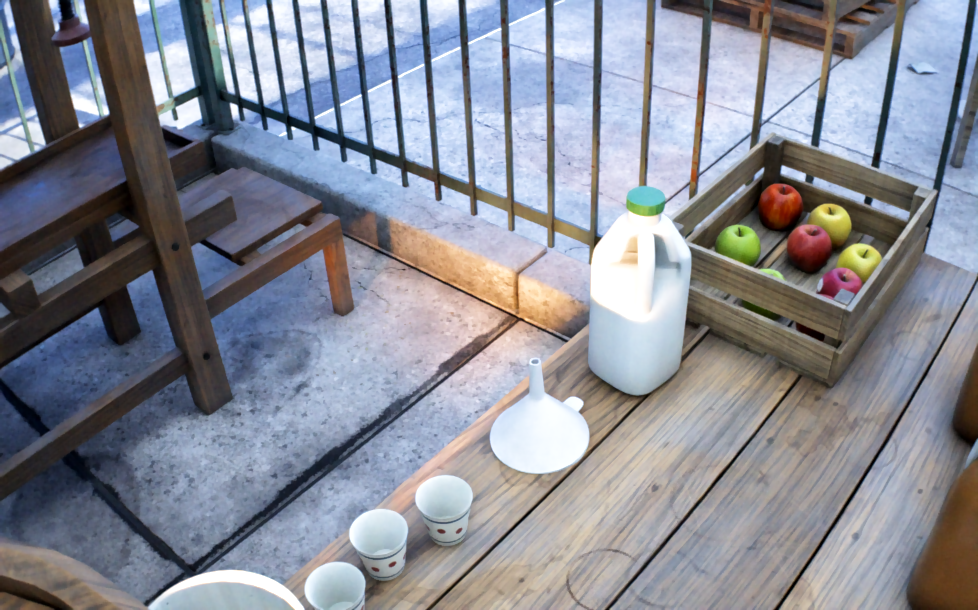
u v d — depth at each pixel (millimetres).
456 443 1083
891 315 1236
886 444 1048
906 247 1201
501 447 1061
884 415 1085
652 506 997
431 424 2208
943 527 791
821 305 1076
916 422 1072
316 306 2586
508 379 2323
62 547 1919
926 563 826
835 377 1118
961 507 760
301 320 2538
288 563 1893
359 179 2872
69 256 2847
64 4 1761
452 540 956
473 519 993
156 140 1827
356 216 2800
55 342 2499
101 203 1856
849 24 3886
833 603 879
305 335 2487
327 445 2163
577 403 1123
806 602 884
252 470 2105
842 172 1350
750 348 1184
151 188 1864
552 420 1040
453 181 2541
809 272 1307
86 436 1983
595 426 1097
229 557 1906
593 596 908
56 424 2234
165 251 1957
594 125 2105
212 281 2700
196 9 2909
